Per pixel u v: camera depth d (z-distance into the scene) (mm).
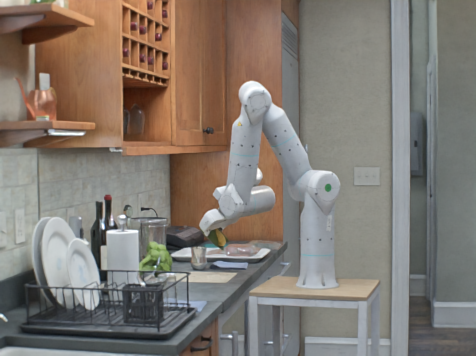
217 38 3984
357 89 4908
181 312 2252
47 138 2566
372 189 4922
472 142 5969
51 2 2397
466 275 6026
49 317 2322
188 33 3411
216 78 3963
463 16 5932
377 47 4872
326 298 2743
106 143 2629
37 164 2679
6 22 2317
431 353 5308
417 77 7284
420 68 7274
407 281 4898
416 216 7349
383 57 4868
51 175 2778
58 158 2838
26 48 2603
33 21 2301
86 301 2264
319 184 2831
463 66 5952
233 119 4211
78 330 2100
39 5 2254
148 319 2094
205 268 3288
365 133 4913
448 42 5964
